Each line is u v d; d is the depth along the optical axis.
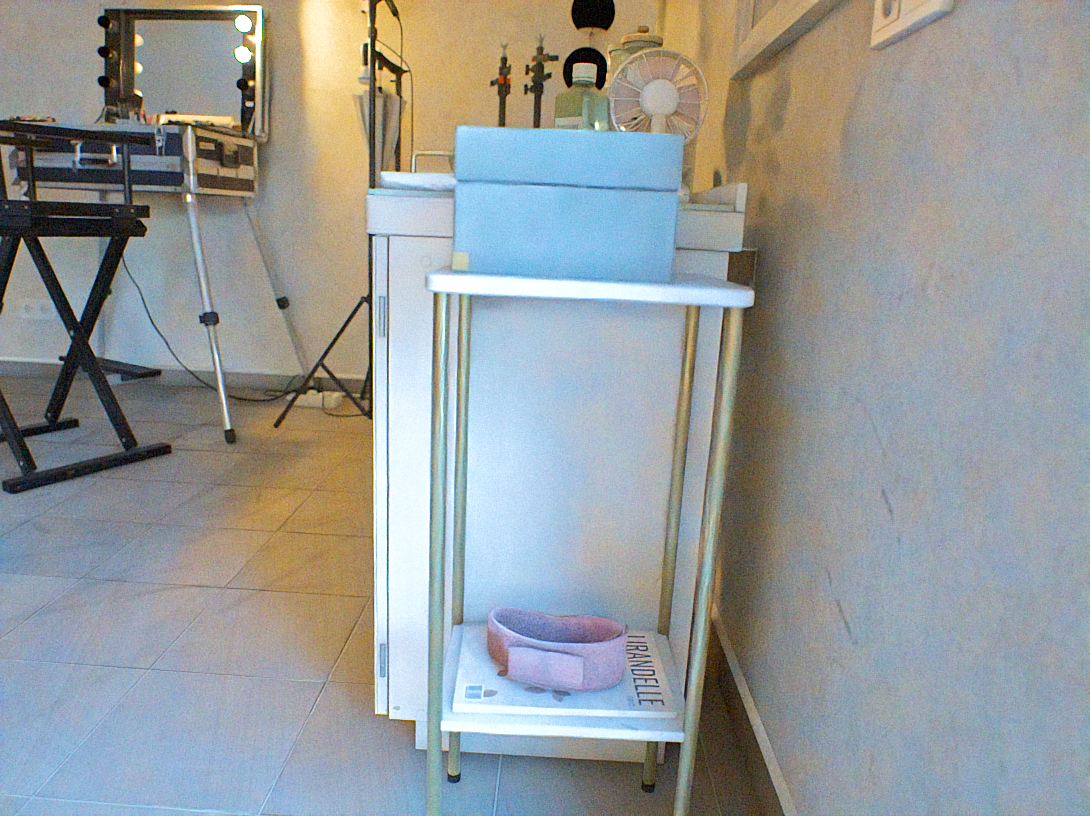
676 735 0.806
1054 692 0.465
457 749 1.045
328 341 3.284
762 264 1.215
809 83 1.017
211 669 1.288
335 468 2.347
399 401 0.987
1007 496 0.527
